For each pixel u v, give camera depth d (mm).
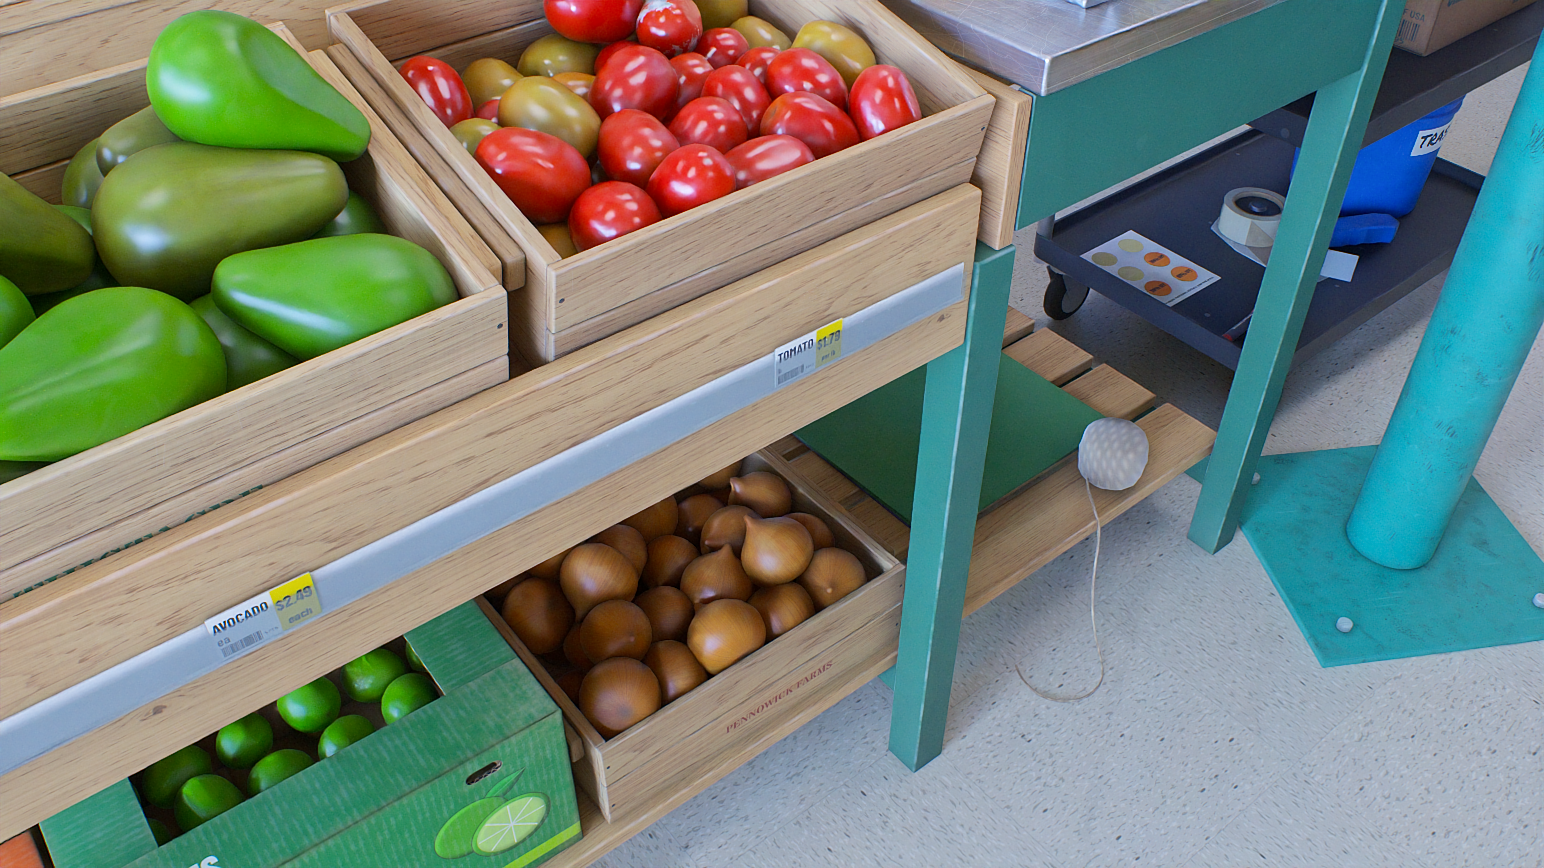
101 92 806
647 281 805
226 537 686
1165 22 981
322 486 710
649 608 1257
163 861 952
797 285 879
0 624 628
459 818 1058
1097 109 998
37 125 793
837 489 1563
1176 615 1617
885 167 888
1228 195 2031
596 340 815
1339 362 2025
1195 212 2088
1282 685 1530
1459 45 1766
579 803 1223
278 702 1107
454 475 769
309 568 734
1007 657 1566
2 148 789
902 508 1525
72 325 629
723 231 820
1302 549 1688
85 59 835
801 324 904
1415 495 1582
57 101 791
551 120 853
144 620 680
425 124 813
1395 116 1573
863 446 1611
